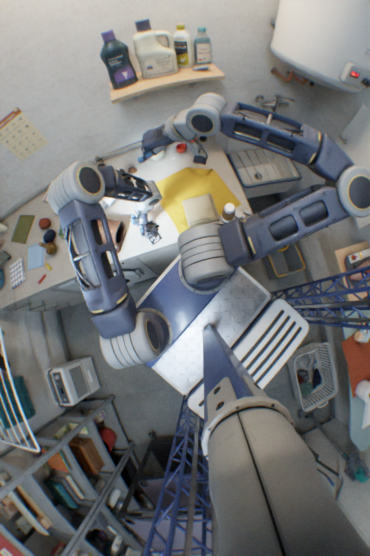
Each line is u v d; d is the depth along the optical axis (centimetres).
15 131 52.8
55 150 78.3
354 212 26.1
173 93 68.9
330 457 96.5
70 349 180.7
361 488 49.3
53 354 156.9
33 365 126.6
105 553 51.6
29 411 81.8
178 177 94.8
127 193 50.6
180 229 91.2
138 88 49.6
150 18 26.2
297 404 157.0
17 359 111.7
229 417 7.9
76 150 85.5
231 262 40.0
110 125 78.3
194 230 41.1
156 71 46.7
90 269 36.0
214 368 18.1
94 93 55.9
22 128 53.8
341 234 108.3
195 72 49.1
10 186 83.2
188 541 12.0
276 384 161.9
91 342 179.8
